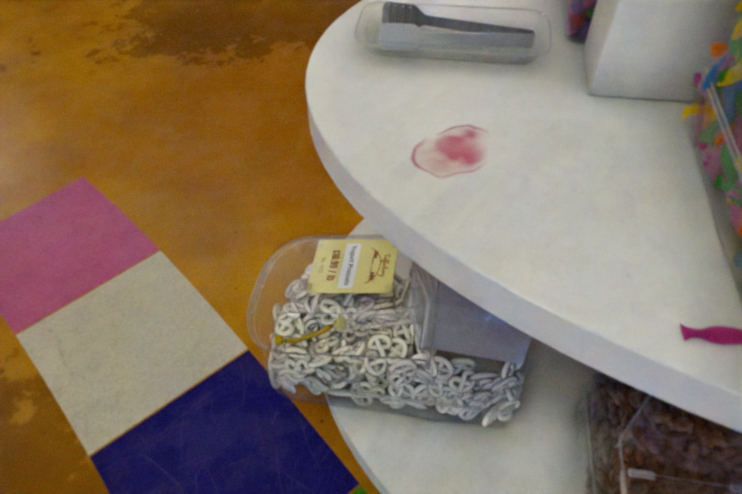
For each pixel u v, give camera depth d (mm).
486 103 597
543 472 787
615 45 559
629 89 589
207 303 1246
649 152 544
